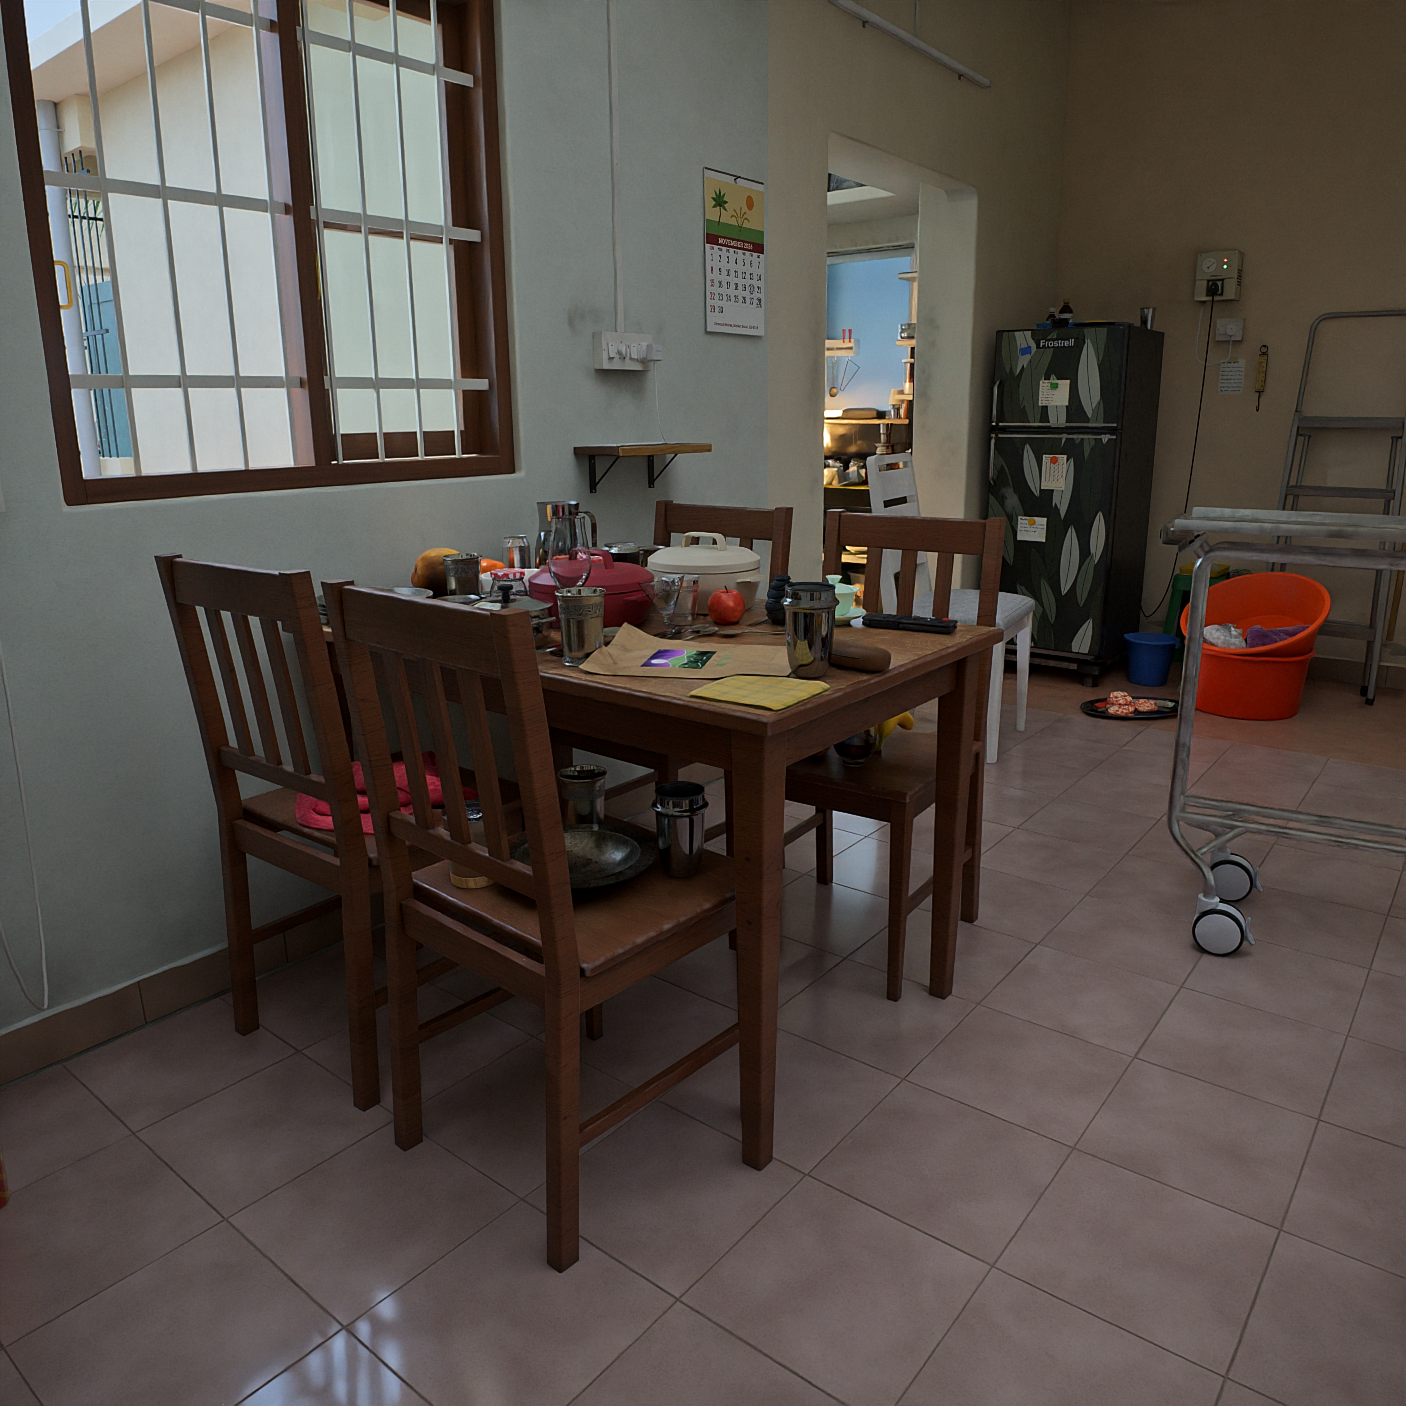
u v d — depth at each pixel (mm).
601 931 1438
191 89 5177
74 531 1785
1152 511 4889
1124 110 4586
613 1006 2081
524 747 1225
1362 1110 1720
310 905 2275
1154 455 4830
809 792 2097
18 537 1717
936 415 4506
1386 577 4119
